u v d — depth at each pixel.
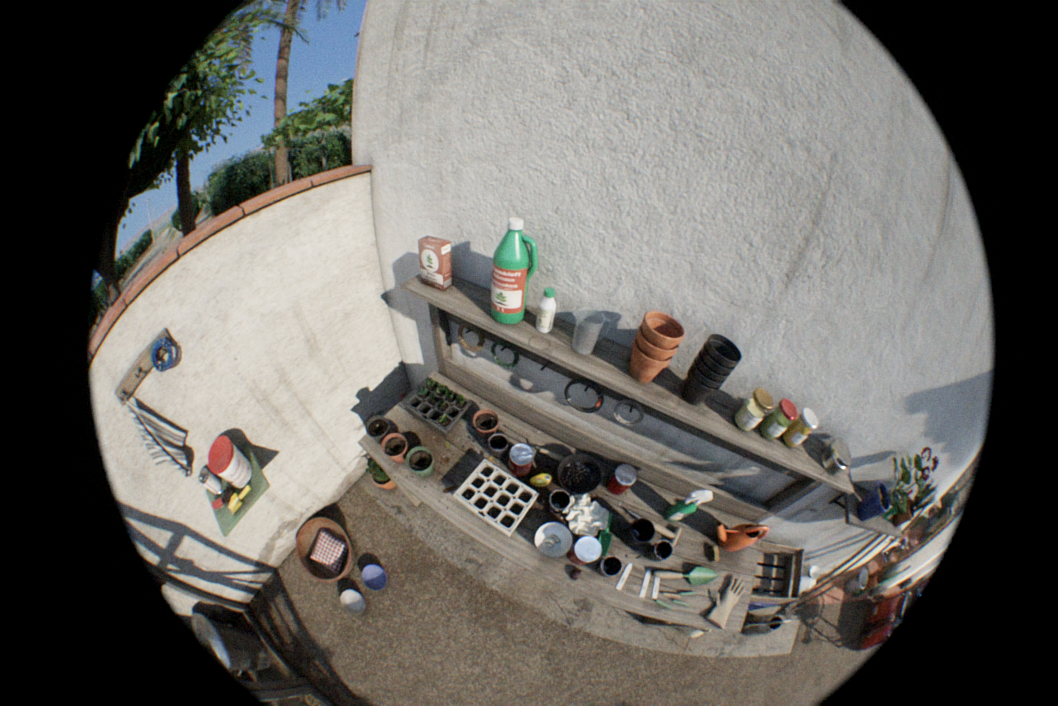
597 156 0.569
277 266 0.722
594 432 1.130
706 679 0.610
